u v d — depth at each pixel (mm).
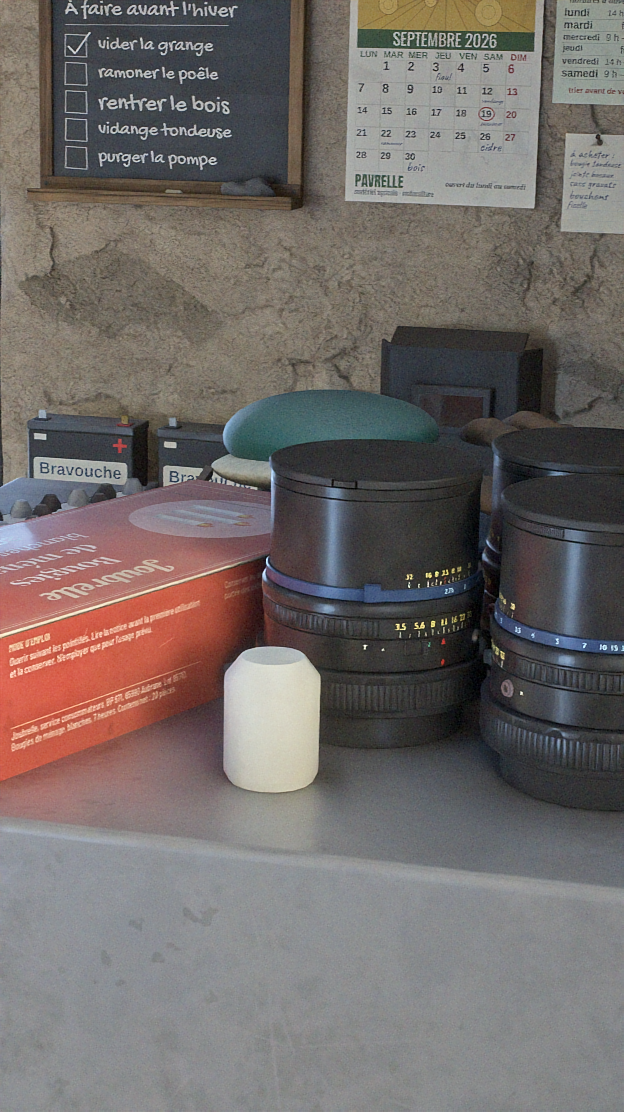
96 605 782
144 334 3338
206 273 3279
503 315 3178
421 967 689
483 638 832
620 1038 677
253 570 861
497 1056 690
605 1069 681
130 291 3324
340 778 764
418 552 777
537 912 674
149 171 3245
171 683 828
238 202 3156
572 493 752
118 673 800
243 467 1082
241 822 719
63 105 3255
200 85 3192
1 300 3388
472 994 687
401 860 688
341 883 689
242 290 3272
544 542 720
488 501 1017
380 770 774
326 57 3151
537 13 3045
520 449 833
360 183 3170
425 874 682
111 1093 732
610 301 3133
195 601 832
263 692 737
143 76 3211
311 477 774
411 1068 699
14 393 3413
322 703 787
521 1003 683
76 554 859
